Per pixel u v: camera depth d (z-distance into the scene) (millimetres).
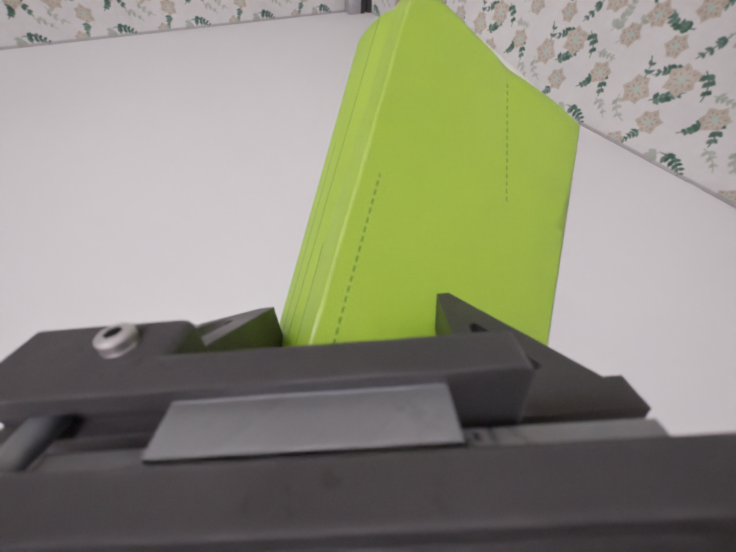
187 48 553
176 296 241
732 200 337
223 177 333
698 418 201
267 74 499
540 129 141
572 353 225
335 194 111
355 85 126
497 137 128
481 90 124
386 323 99
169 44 561
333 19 691
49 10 512
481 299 120
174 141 371
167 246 271
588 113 424
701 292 264
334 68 524
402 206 104
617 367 220
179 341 53
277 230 289
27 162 335
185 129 389
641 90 368
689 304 256
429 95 112
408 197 105
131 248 268
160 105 423
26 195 304
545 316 138
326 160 128
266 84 476
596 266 277
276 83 480
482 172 123
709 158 340
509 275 128
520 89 136
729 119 317
